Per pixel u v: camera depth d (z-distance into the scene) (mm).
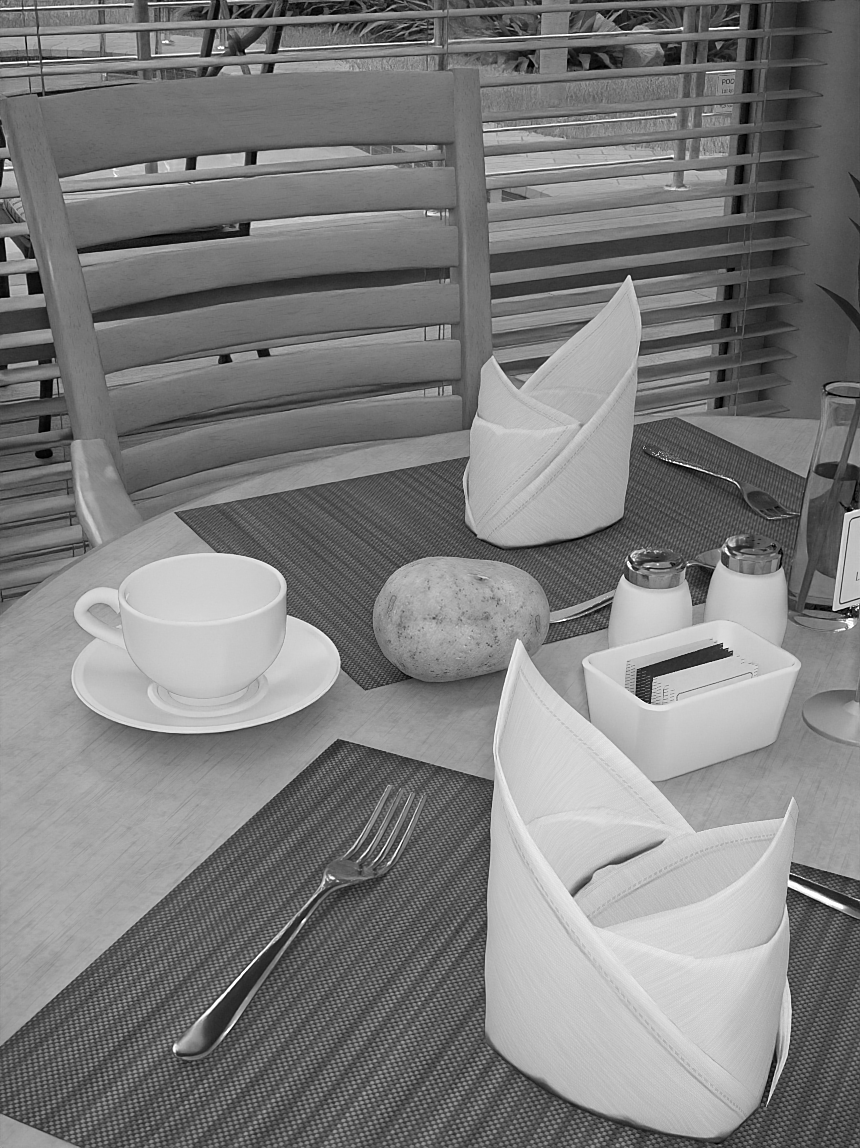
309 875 742
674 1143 591
